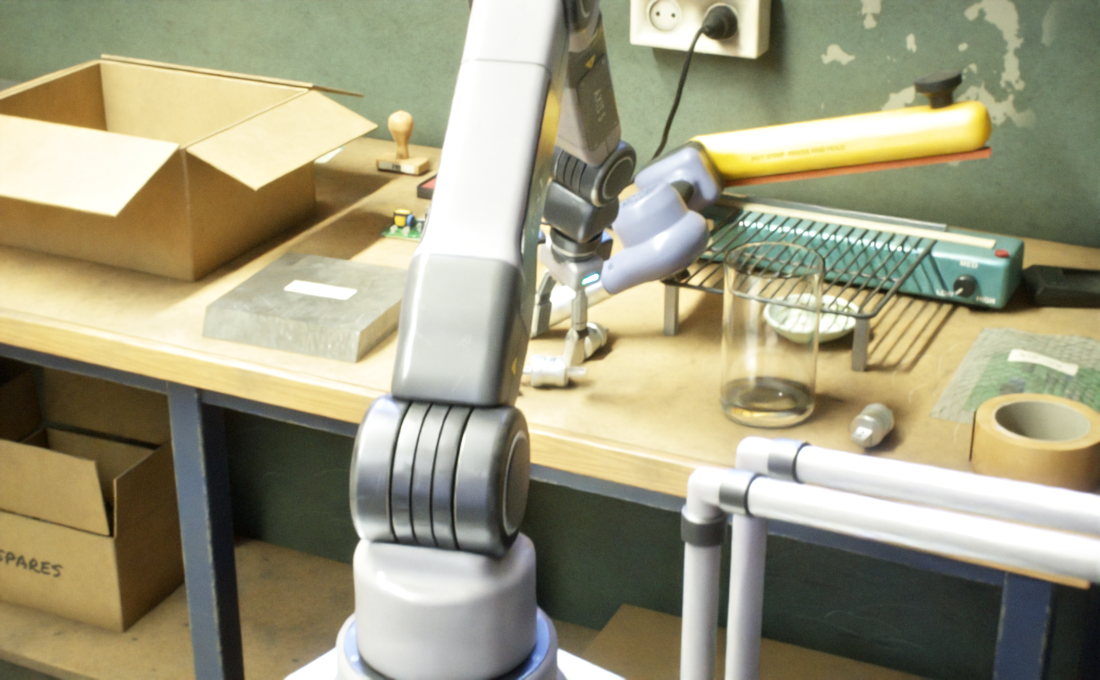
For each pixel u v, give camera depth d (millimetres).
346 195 2159
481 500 1063
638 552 2430
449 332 1101
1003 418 1522
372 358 1724
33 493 2417
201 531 1859
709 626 932
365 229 2051
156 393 2610
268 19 2375
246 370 1707
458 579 1094
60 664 2395
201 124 2122
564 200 1502
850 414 1609
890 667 2318
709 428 1585
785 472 914
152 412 2623
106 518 2380
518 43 1174
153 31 2468
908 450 1545
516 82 1164
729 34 2023
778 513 873
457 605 1089
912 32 1993
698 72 2127
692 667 943
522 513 1124
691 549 915
